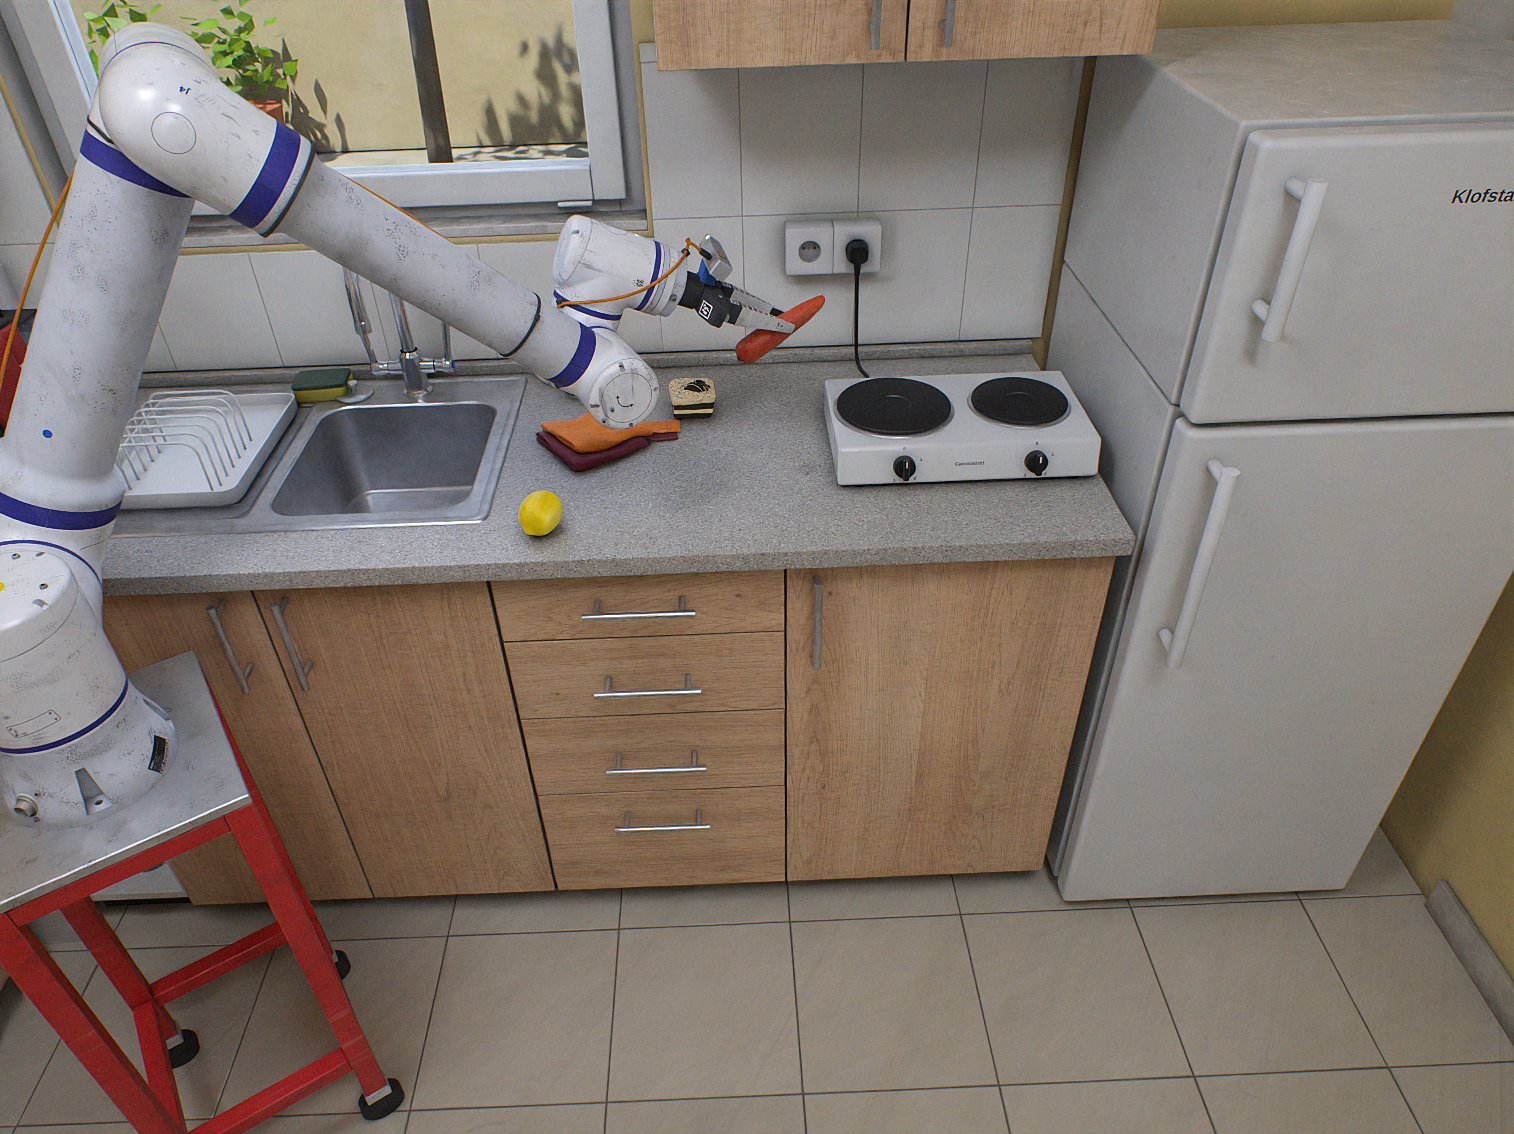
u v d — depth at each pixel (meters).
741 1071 1.794
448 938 2.018
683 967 1.954
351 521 1.563
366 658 1.628
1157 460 1.472
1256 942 1.962
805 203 1.791
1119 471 1.614
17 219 1.767
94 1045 1.320
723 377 1.911
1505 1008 1.804
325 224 1.103
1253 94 1.287
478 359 1.959
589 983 1.934
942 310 1.917
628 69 1.718
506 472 1.669
